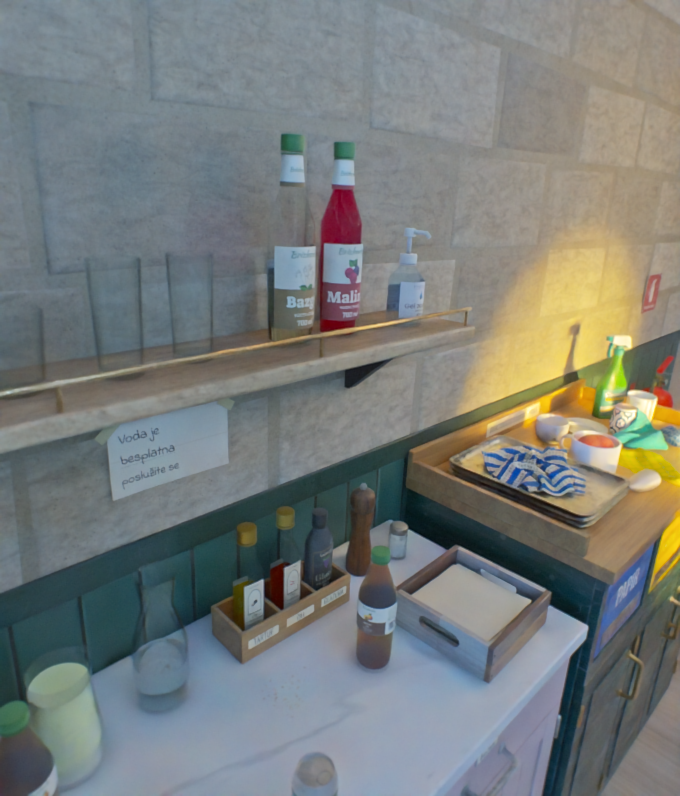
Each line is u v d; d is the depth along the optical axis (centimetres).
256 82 89.8
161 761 81.2
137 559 95.6
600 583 113.9
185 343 91.0
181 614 106.2
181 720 87.6
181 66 81.1
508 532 126.0
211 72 84.3
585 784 145.1
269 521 116.1
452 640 102.9
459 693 94.7
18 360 75.9
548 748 120.8
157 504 96.8
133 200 81.2
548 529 118.9
